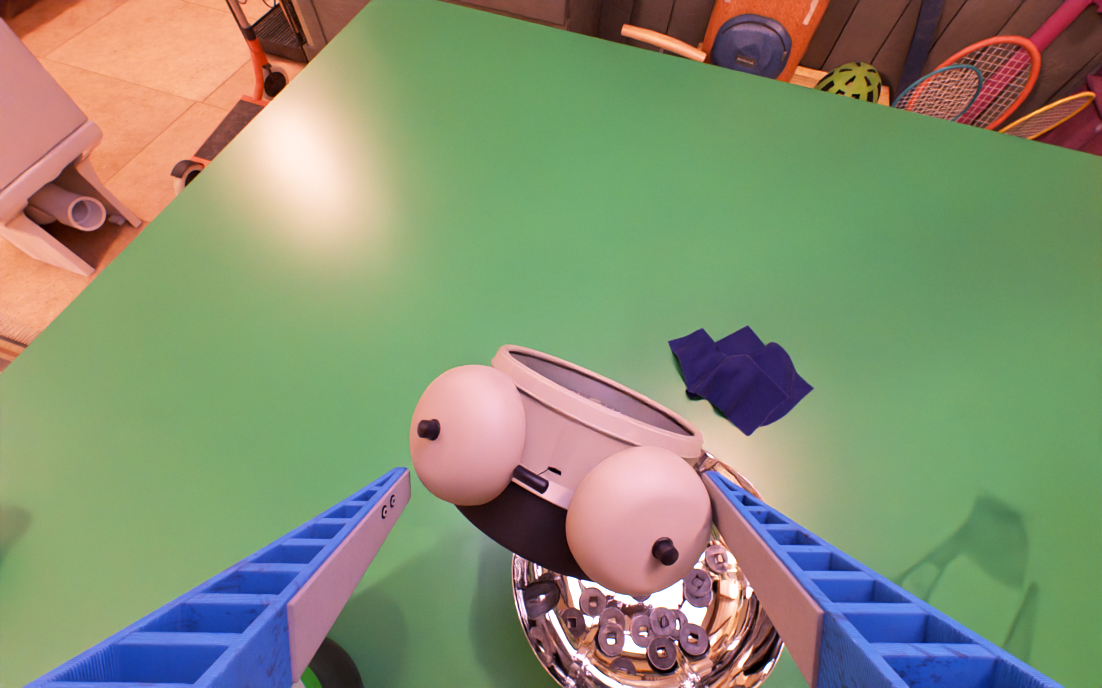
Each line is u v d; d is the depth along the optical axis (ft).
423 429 0.461
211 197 2.454
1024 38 3.971
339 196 2.499
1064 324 2.324
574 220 2.496
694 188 2.650
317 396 1.970
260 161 2.592
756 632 1.465
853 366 2.157
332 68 3.006
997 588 1.743
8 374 1.953
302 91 2.886
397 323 2.152
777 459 1.935
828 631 0.275
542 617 1.499
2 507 1.716
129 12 7.369
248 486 1.789
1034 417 2.078
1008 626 1.685
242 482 1.795
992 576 1.762
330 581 0.329
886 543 1.799
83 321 2.083
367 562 0.394
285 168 2.576
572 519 0.444
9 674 1.490
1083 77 4.137
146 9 7.427
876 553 1.781
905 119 3.033
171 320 2.106
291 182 2.530
